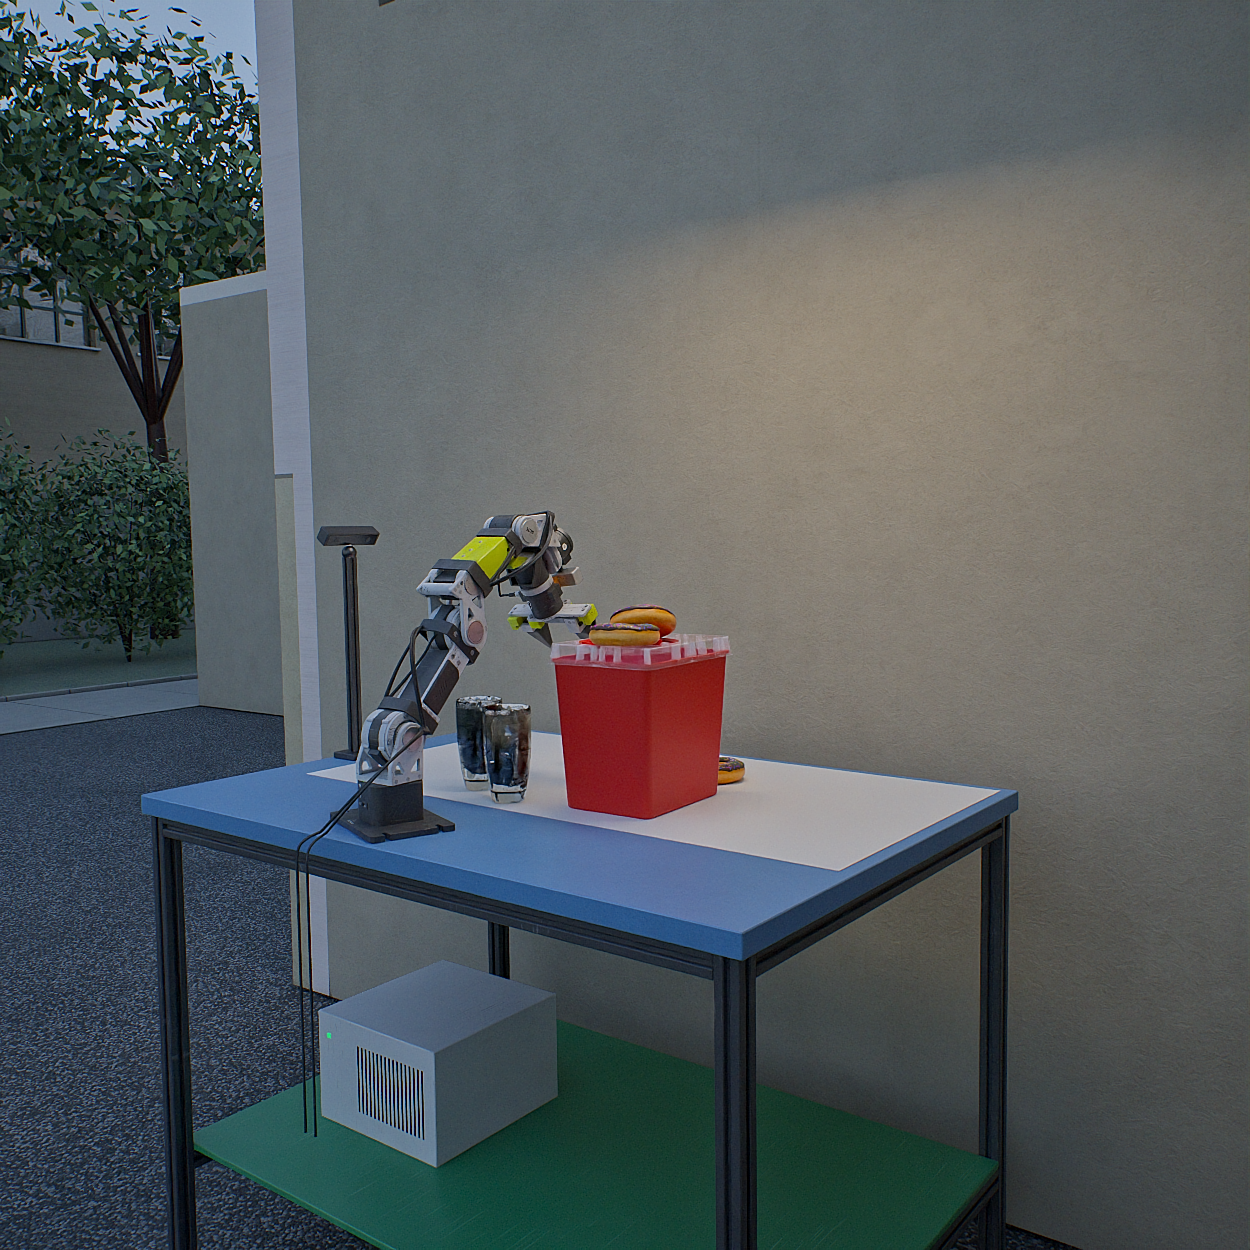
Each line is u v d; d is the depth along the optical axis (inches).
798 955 92.65
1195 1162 76.69
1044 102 77.00
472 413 108.36
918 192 82.30
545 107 100.70
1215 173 71.60
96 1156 96.21
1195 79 71.86
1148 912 77.09
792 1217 70.53
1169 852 76.05
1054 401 78.02
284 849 69.26
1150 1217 78.62
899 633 85.60
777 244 88.92
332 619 122.00
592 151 98.20
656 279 95.48
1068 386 77.43
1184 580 74.27
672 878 57.37
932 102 81.26
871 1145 78.57
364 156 113.91
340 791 77.80
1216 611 73.35
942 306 81.91
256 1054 114.27
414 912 118.16
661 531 97.11
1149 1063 77.83
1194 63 71.83
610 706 68.93
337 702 122.55
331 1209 72.03
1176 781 75.46
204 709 341.62
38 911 159.14
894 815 69.21
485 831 66.86
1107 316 75.72
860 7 83.76
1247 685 72.67
